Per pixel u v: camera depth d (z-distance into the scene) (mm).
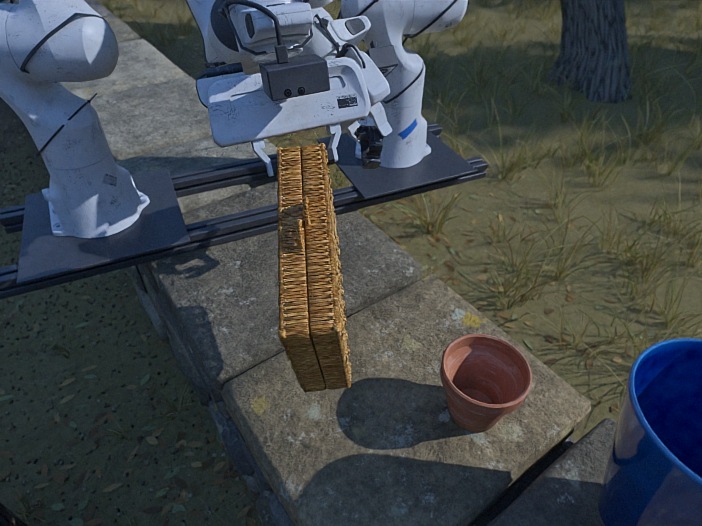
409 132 1082
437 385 730
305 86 509
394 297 870
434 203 2359
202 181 1100
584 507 598
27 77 739
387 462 638
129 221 941
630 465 467
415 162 1133
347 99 596
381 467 633
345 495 606
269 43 547
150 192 1033
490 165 2532
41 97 778
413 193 1112
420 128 1106
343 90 593
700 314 1698
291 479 620
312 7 626
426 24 941
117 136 1324
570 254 2069
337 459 641
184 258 944
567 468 635
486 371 694
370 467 633
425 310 847
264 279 901
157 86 1591
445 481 620
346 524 580
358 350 778
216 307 846
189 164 1215
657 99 3248
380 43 947
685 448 552
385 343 790
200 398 1295
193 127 1370
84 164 836
